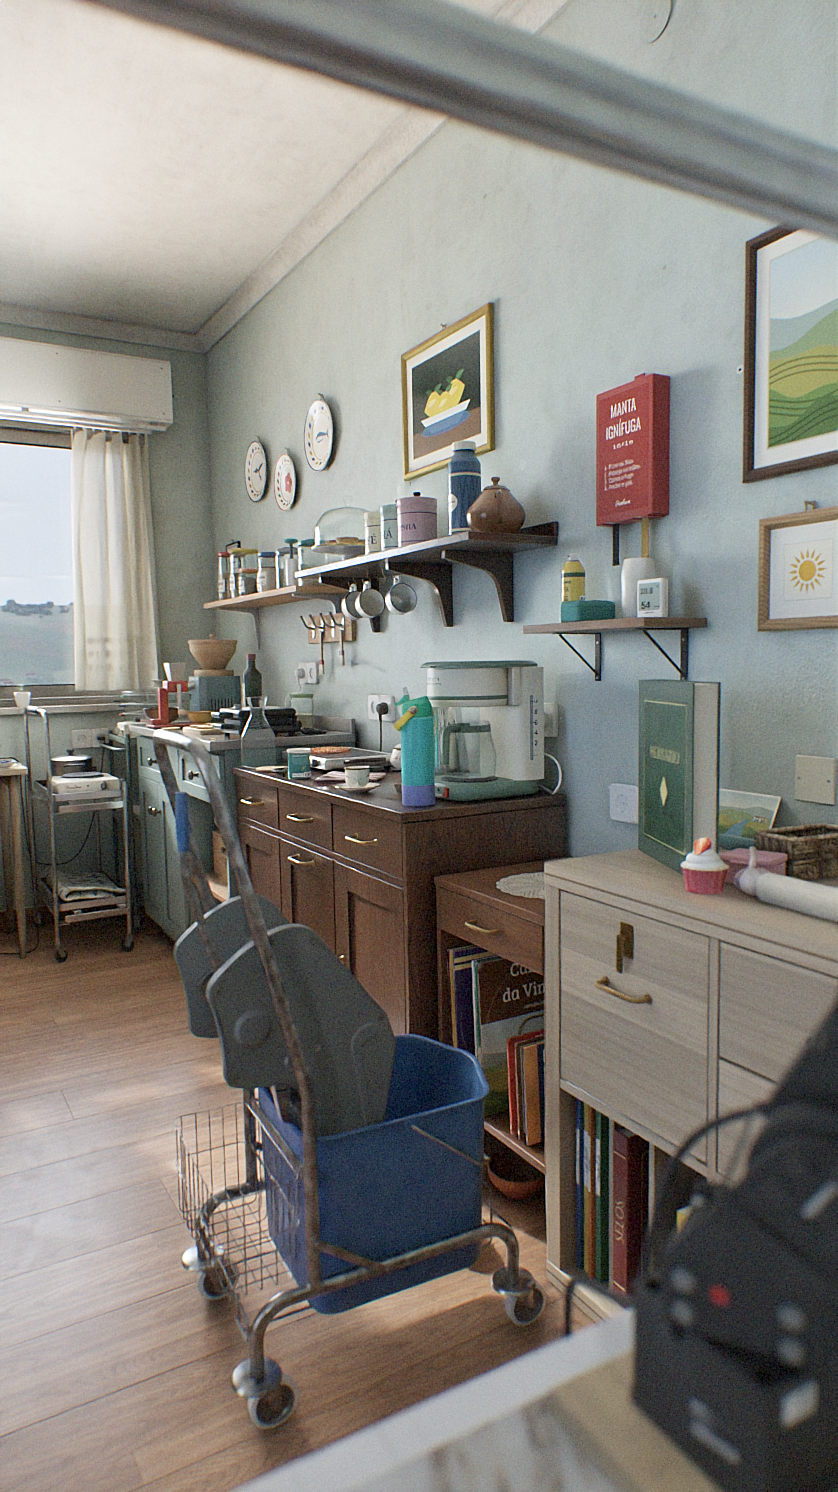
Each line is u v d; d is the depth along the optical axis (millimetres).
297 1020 1398
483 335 2390
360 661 3130
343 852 2261
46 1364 1509
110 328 4061
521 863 2107
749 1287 423
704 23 1734
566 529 2166
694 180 485
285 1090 1418
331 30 366
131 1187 2018
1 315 3855
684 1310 438
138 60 2312
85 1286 1697
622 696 2038
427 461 2666
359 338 2993
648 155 457
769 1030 1227
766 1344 421
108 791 3621
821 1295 406
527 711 2141
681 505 1856
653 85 445
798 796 1653
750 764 1748
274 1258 1768
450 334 2519
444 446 2583
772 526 1656
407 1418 499
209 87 2424
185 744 1301
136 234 3242
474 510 2141
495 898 1801
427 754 2040
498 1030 1926
